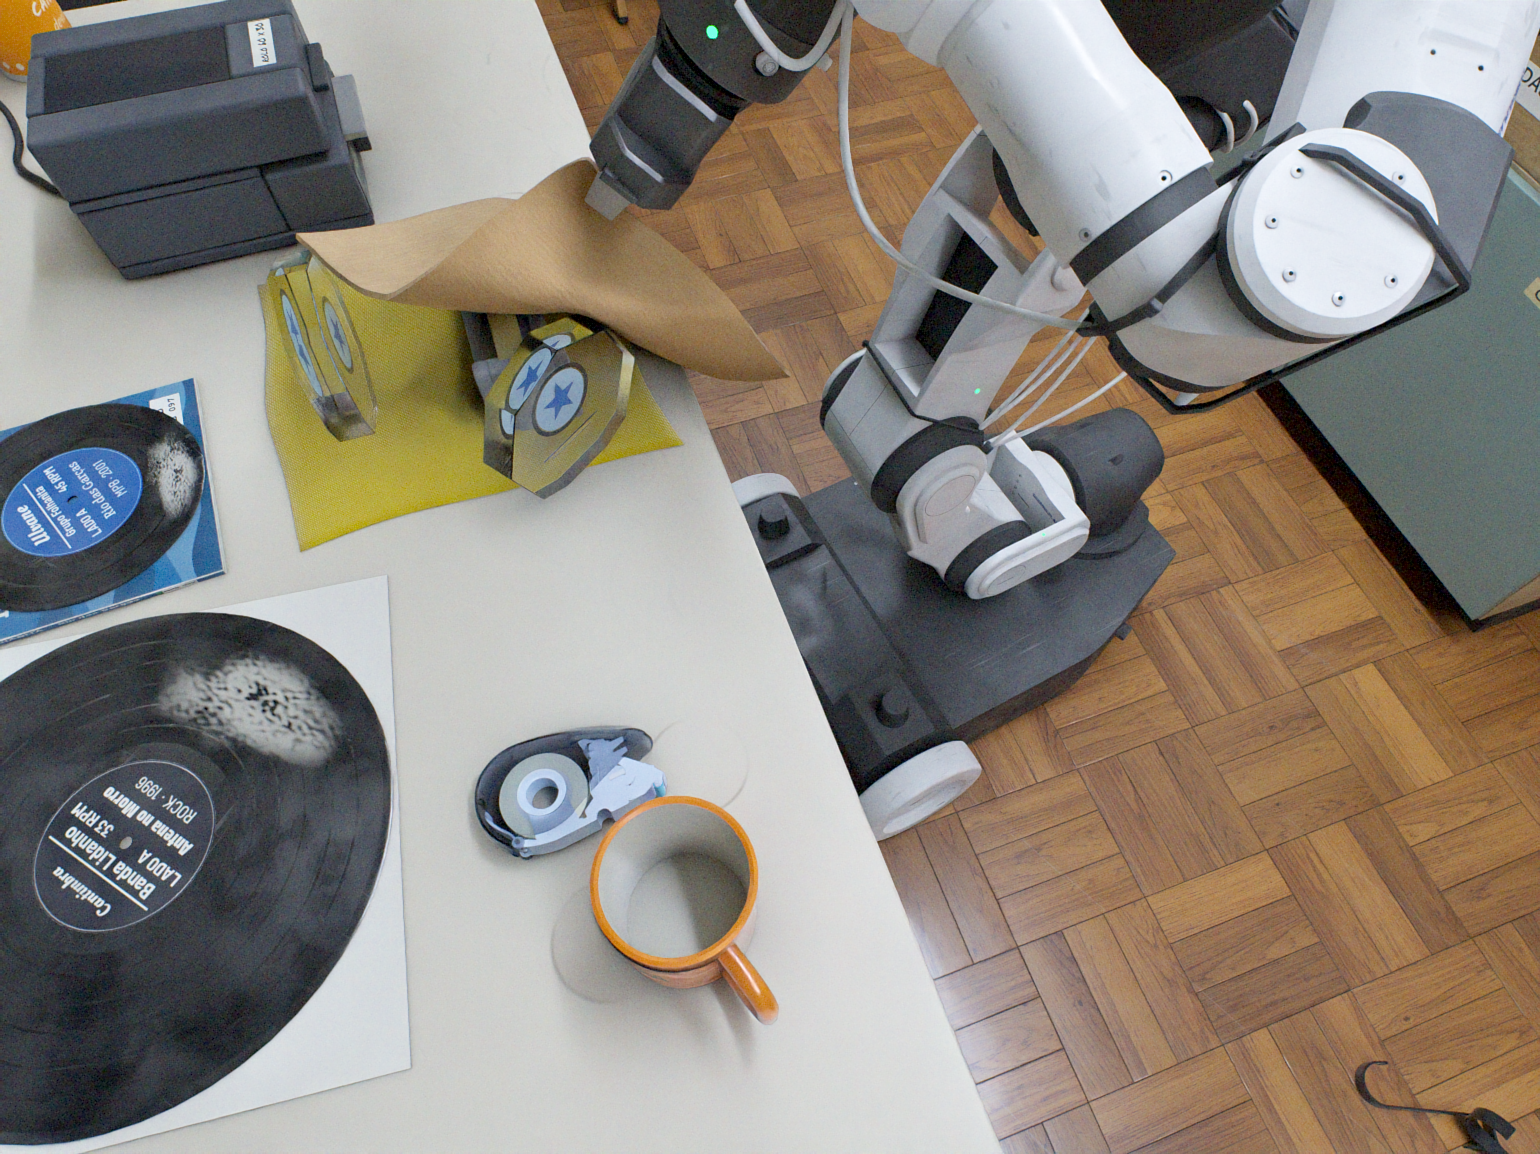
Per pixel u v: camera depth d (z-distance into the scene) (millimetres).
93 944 525
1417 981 1367
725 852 522
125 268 764
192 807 563
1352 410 1664
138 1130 483
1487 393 1417
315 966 520
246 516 668
